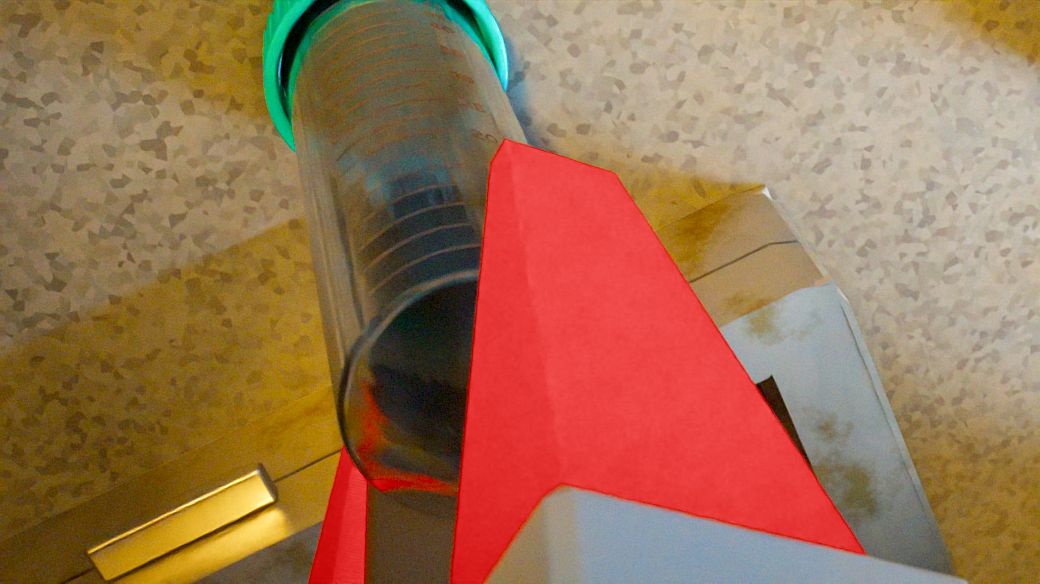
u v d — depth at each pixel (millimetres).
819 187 294
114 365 272
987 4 290
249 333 276
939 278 306
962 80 294
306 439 271
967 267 307
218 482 256
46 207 260
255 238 270
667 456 129
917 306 307
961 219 303
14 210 259
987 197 303
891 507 278
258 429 279
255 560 251
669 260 165
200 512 256
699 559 110
